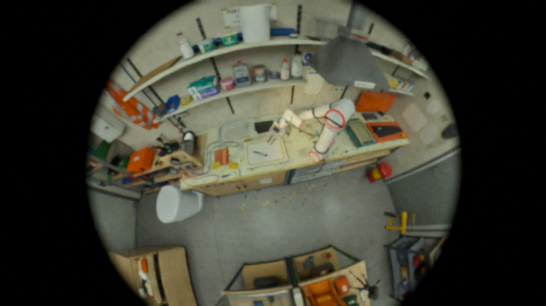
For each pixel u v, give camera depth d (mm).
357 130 1166
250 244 1550
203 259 1438
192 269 1352
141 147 1191
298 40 467
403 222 1193
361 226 1548
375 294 408
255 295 671
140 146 1166
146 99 699
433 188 872
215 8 325
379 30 442
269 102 1197
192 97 789
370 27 441
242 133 1246
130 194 1574
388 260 1233
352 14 246
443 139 642
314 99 1243
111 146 772
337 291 638
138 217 1671
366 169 1936
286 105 1279
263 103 1195
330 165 1227
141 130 962
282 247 1520
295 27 530
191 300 955
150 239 1505
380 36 491
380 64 767
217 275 1339
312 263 1282
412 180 1235
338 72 419
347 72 420
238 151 1163
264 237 1589
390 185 1710
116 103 503
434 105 643
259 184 1514
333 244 1484
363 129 1173
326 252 1330
